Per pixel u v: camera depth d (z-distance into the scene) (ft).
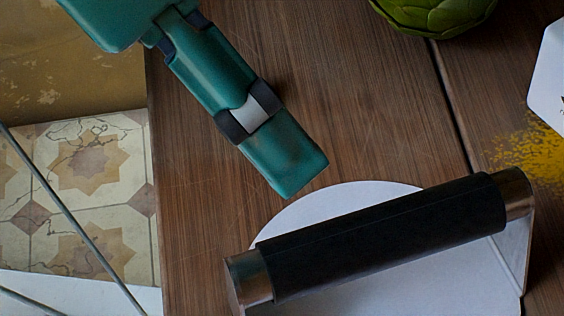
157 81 1.938
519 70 1.904
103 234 4.978
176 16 1.101
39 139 5.395
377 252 1.386
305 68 1.938
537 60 1.734
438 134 1.816
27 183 5.208
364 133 1.827
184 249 1.688
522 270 1.554
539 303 1.586
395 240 1.389
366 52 1.956
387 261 1.399
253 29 2.014
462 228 1.409
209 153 1.817
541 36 1.957
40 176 2.832
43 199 5.136
